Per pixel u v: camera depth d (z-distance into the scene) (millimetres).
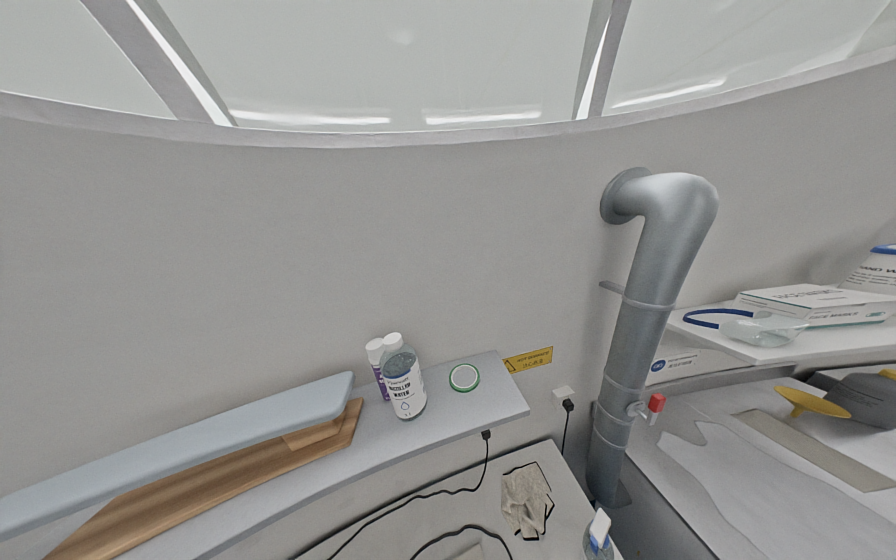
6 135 332
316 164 385
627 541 1033
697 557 760
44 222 362
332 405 419
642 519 911
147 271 398
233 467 452
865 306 681
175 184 363
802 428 938
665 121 518
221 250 404
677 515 727
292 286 454
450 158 431
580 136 480
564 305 677
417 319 562
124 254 385
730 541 688
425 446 435
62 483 402
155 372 464
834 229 796
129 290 404
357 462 426
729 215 683
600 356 832
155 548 397
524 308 640
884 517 767
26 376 429
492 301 600
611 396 691
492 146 442
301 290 461
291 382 543
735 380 1072
